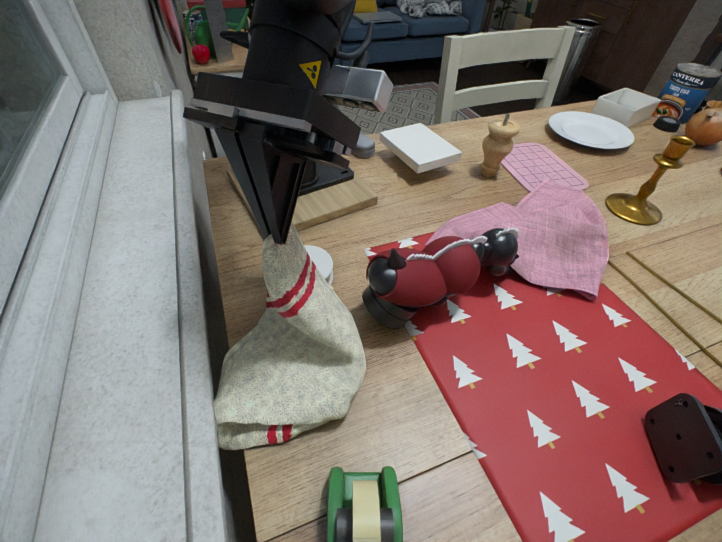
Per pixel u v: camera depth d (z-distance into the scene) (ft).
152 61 2.392
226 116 0.757
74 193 1.570
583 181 2.243
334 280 1.630
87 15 2.128
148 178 1.855
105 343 1.191
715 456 0.966
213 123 0.772
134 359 1.154
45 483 0.913
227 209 1.961
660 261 1.780
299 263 1.096
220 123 0.764
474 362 1.365
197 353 1.176
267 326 1.377
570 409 1.250
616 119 2.802
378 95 0.945
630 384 1.322
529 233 1.804
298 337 1.312
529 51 3.306
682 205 2.114
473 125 2.760
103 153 1.924
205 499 0.899
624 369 1.364
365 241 1.816
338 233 1.852
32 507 0.851
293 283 1.058
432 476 1.095
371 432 1.179
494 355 1.388
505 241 1.427
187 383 1.105
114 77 2.379
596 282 1.606
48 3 1.946
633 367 1.371
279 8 0.723
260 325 1.379
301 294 1.079
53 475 0.925
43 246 1.340
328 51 0.785
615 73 8.427
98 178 1.767
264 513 1.018
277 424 1.107
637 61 7.936
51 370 1.046
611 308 1.565
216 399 1.157
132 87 2.453
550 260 1.749
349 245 1.792
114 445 0.978
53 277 1.238
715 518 1.042
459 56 3.003
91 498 0.893
